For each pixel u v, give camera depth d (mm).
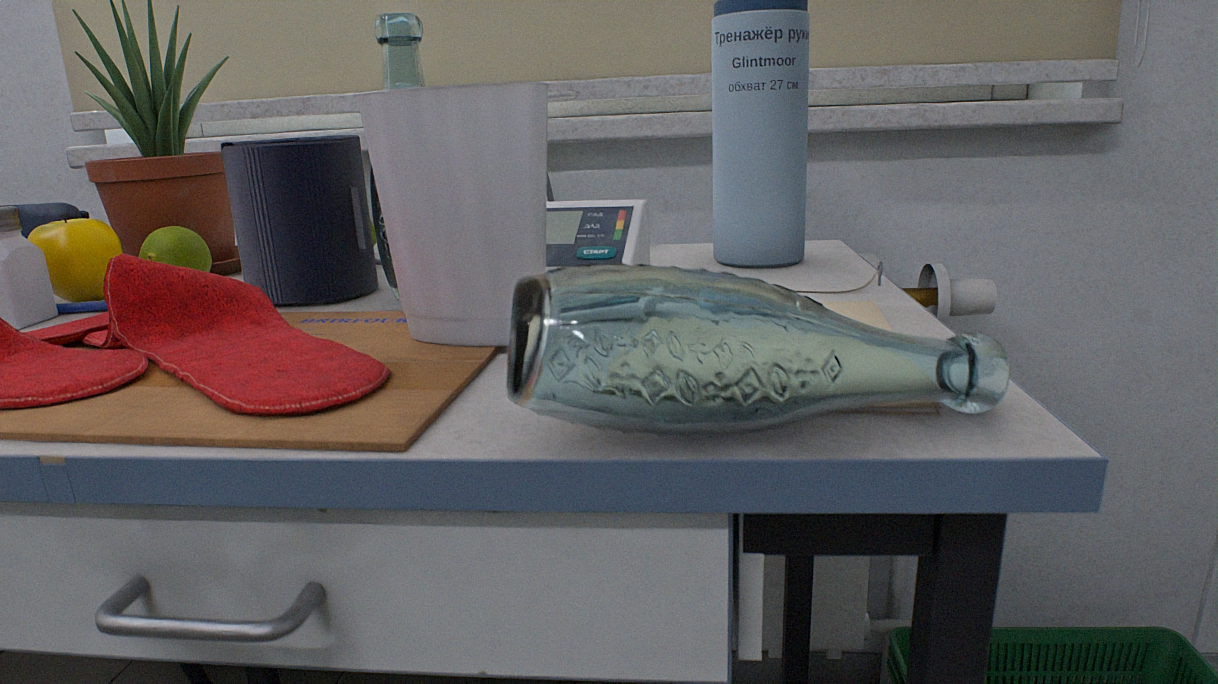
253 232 605
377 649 374
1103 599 1102
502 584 355
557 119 930
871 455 310
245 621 337
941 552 344
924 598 364
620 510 324
